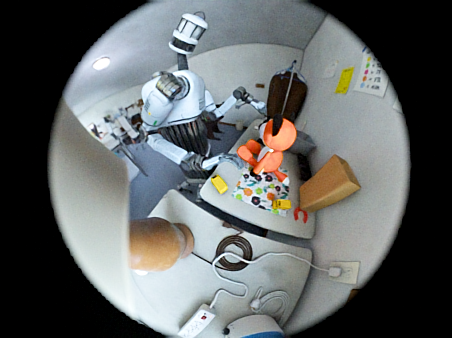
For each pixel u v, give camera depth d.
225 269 0.163
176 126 0.437
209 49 1.006
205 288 0.109
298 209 0.295
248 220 0.291
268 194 0.359
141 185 1.085
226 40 0.695
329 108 0.300
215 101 2.177
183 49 0.166
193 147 0.584
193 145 0.565
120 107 1.585
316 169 0.406
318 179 0.246
